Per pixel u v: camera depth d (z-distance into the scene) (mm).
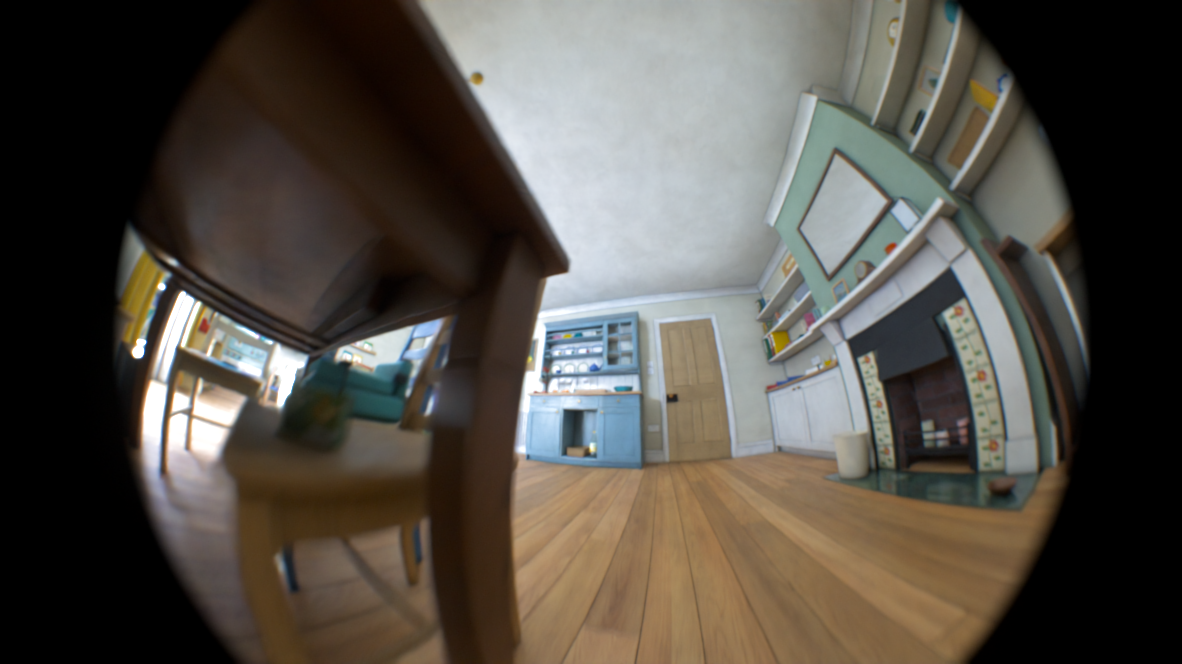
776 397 2150
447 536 111
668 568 478
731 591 317
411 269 266
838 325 1089
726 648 151
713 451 2308
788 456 1698
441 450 141
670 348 2998
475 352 167
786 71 575
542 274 300
